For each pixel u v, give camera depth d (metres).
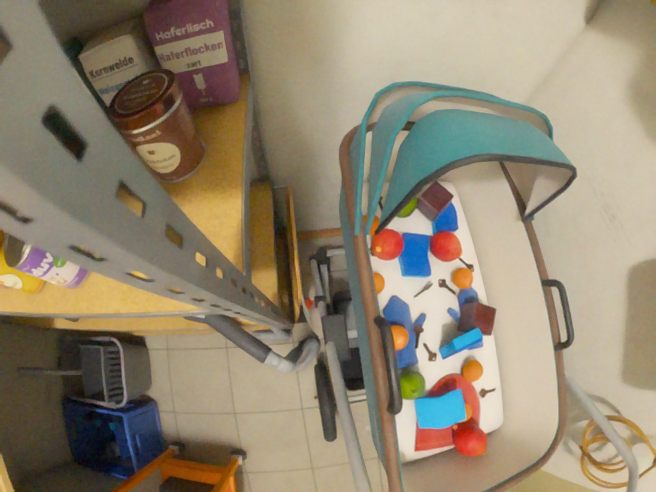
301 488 0.872
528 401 0.441
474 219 0.642
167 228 0.287
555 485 0.557
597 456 0.294
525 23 0.312
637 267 0.294
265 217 0.701
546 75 0.429
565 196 0.471
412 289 0.580
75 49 0.189
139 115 0.193
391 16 0.335
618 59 0.231
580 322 0.439
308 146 0.658
